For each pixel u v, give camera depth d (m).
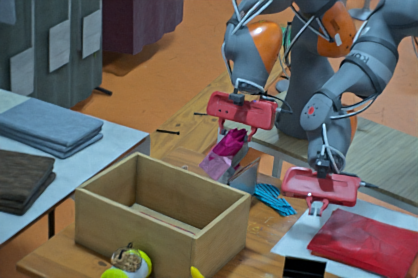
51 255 1.987
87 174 2.363
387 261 2.080
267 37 2.239
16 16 3.621
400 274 2.034
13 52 3.669
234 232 2.021
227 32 2.270
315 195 2.100
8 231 2.054
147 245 1.922
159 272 1.933
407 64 5.805
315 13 2.530
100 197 1.954
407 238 2.192
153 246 1.913
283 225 2.229
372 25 2.259
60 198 2.227
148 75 5.107
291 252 2.112
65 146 2.411
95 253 2.016
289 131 2.762
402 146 2.782
